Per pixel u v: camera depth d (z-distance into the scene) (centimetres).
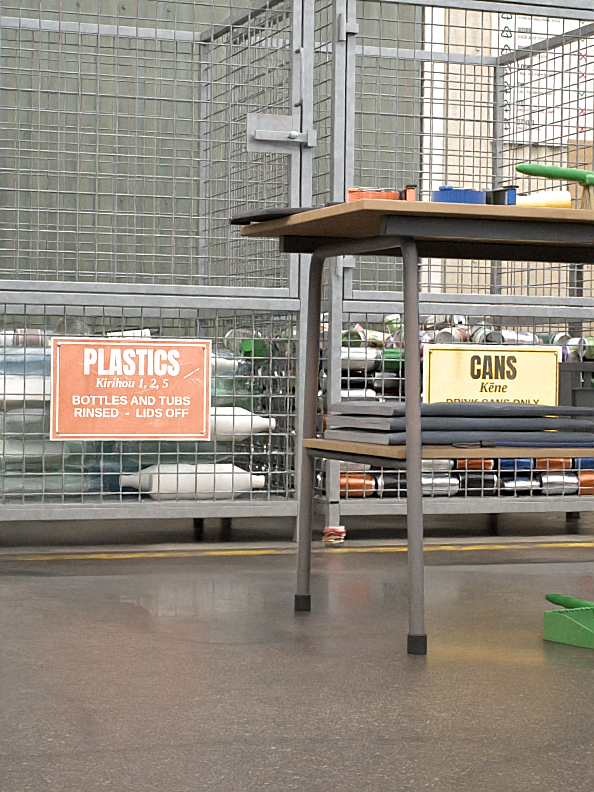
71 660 275.5
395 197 293.8
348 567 412.7
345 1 472.6
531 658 283.3
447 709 239.2
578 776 200.1
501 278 591.9
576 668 274.1
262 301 466.1
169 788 191.8
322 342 490.6
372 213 284.2
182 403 459.7
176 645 291.9
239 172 553.1
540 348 494.8
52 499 465.0
